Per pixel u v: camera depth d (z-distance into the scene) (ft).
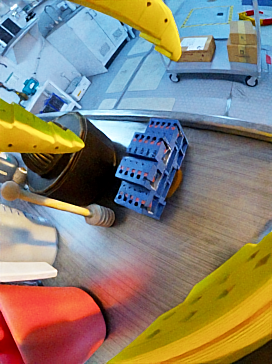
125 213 0.545
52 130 0.219
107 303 0.464
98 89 6.368
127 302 0.436
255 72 2.641
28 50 4.990
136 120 0.645
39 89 5.012
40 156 0.445
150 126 0.450
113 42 6.156
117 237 0.530
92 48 5.539
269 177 0.357
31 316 0.262
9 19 3.299
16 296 0.293
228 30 4.039
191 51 3.365
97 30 5.332
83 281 0.536
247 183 0.385
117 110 0.681
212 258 0.372
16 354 0.290
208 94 3.709
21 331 0.211
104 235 0.557
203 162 0.468
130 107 4.941
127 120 0.686
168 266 0.421
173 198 0.481
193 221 0.430
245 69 2.839
